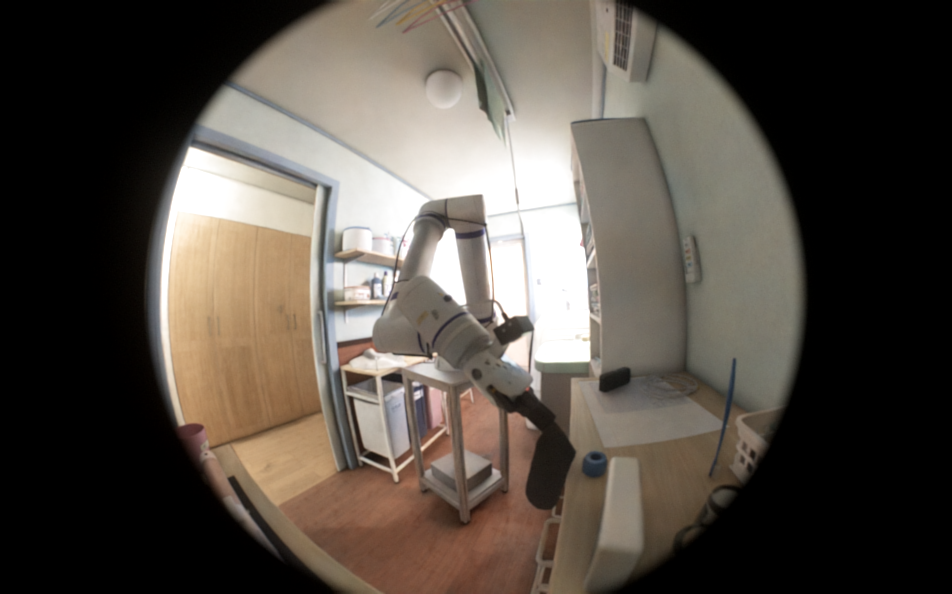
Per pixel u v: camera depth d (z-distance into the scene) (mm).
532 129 1569
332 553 619
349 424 1451
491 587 535
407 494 1174
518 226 3308
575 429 456
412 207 2412
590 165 807
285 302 2101
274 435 1606
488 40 803
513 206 3152
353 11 525
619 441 373
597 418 486
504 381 349
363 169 1741
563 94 1175
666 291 703
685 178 549
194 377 1110
